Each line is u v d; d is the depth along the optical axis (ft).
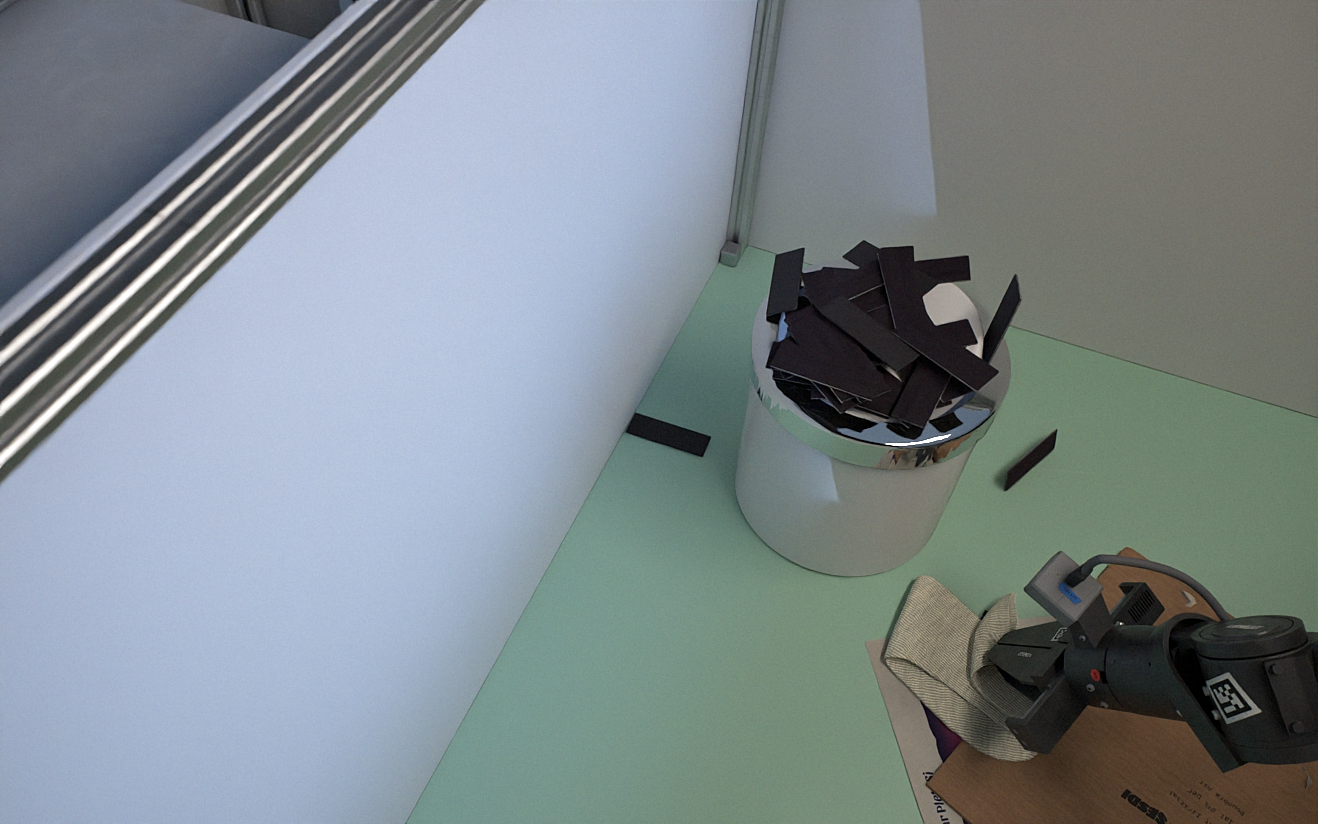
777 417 2.617
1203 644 2.098
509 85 1.737
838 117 3.303
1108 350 3.543
